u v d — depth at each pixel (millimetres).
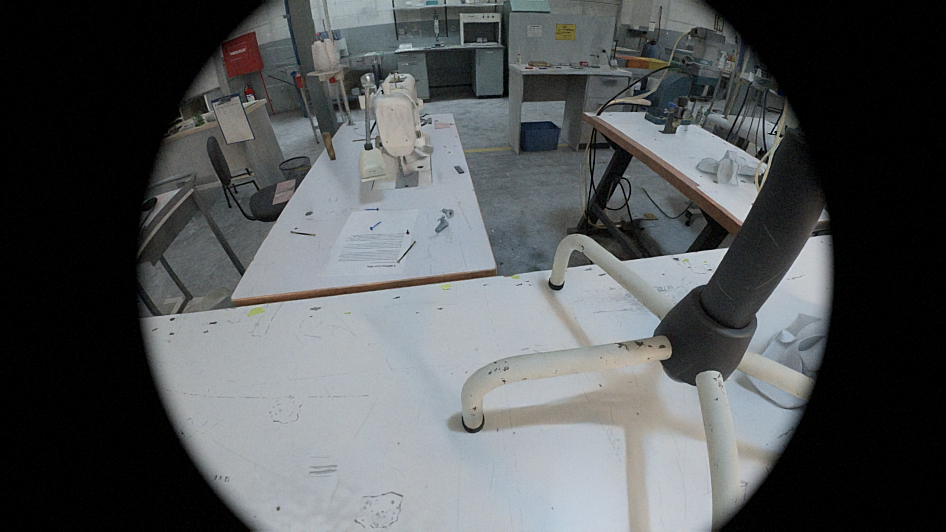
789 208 177
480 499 322
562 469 343
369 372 444
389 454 358
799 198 169
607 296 551
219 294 1363
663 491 316
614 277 395
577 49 2860
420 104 820
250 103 2173
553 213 2220
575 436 372
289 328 504
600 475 336
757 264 211
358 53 4688
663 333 307
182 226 1011
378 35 4565
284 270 618
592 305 535
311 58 1249
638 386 419
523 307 534
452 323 510
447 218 756
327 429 379
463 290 568
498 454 359
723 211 803
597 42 2833
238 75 4453
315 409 399
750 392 398
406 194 853
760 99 6130
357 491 325
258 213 1346
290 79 4725
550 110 4381
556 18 2647
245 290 575
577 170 2775
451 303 544
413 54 4308
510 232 2048
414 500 320
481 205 2321
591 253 428
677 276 587
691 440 358
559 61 2920
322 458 351
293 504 308
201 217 2333
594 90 2733
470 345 477
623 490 322
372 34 4540
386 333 497
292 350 471
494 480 337
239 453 346
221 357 456
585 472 340
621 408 397
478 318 517
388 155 1076
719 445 224
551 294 557
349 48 4610
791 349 399
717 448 224
